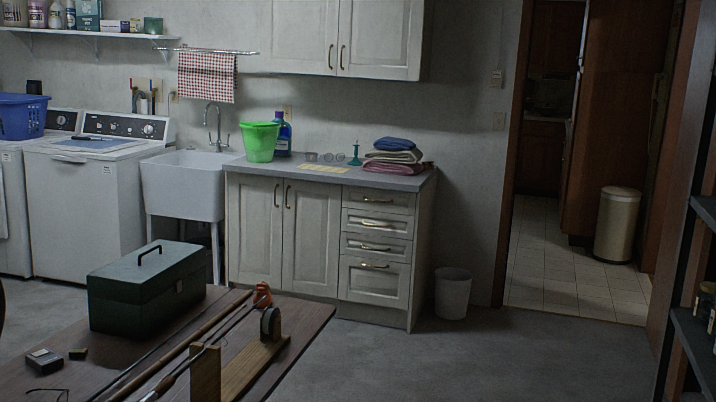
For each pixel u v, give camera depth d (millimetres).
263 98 4324
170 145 4470
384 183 3550
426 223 3885
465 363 3458
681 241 1931
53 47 4701
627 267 5093
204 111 4185
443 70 3946
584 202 5459
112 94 4650
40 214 4108
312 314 2236
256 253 3928
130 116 4429
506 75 3848
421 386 3209
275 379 1808
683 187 3375
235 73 4146
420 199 3578
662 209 4834
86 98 4720
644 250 4944
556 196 7253
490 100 3907
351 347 3574
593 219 5470
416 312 3905
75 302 3973
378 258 3706
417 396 3118
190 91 4215
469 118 3967
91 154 3889
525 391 3210
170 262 2132
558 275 4843
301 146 4326
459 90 3946
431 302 4235
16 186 4061
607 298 4446
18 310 3827
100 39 4575
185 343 1959
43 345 1934
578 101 5317
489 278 4163
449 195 4114
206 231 4688
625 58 5118
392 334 3753
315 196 3735
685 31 4525
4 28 4461
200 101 4463
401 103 4066
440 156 4073
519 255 5254
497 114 3909
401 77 3696
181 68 4201
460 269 4113
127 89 4606
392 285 3722
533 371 3409
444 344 3662
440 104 3998
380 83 4075
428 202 3866
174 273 2121
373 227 3677
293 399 3041
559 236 5827
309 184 3723
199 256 2270
